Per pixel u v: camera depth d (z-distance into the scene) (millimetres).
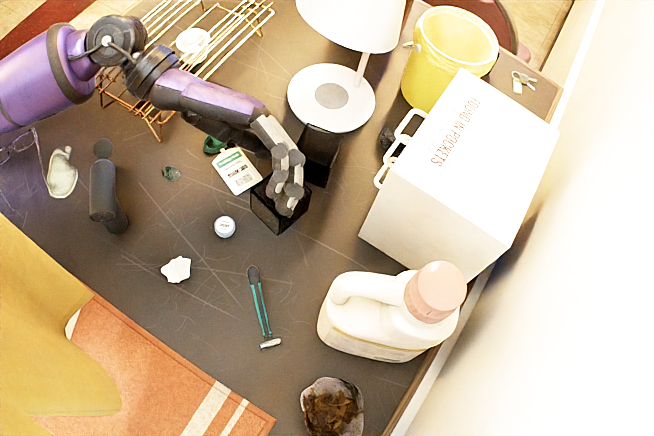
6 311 327
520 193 763
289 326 884
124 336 821
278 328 879
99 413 422
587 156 767
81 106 972
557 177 895
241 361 847
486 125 801
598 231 551
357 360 882
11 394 195
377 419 849
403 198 777
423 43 937
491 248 752
